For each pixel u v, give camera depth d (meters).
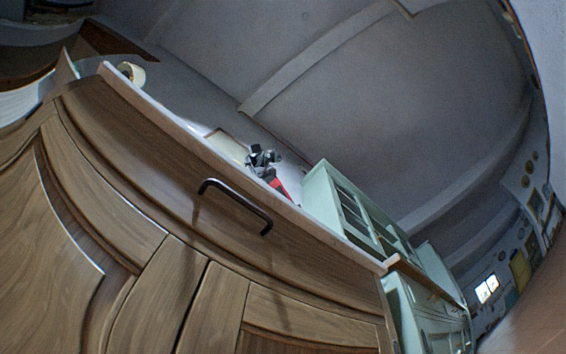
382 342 0.263
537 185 1.269
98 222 0.132
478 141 2.379
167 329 0.115
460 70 1.900
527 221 2.465
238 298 0.192
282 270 0.271
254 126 2.147
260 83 2.357
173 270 0.165
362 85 2.240
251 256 0.253
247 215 0.312
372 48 1.996
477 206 3.084
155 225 0.186
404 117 2.380
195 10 1.839
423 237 3.504
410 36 1.830
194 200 0.255
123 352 0.060
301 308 0.237
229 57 2.196
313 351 0.195
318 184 1.491
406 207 3.083
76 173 0.133
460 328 0.564
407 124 2.421
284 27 1.995
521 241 2.470
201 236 0.228
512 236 3.098
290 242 0.335
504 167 2.568
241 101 2.478
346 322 0.263
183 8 1.746
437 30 1.681
